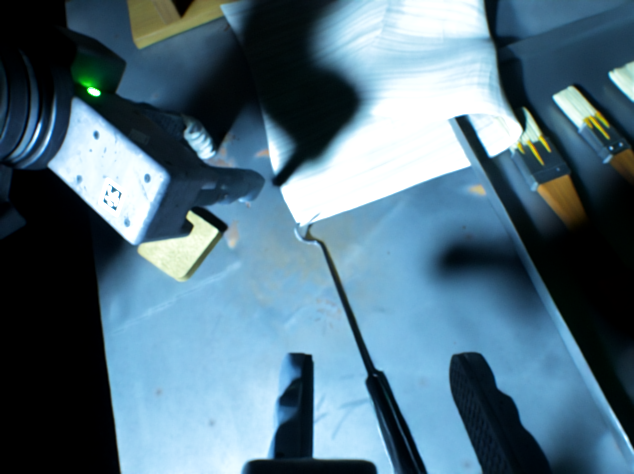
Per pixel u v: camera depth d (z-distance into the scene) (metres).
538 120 0.334
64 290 1.431
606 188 0.304
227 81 0.414
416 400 0.276
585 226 0.285
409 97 0.344
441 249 0.312
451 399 0.273
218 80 0.416
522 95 0.346
